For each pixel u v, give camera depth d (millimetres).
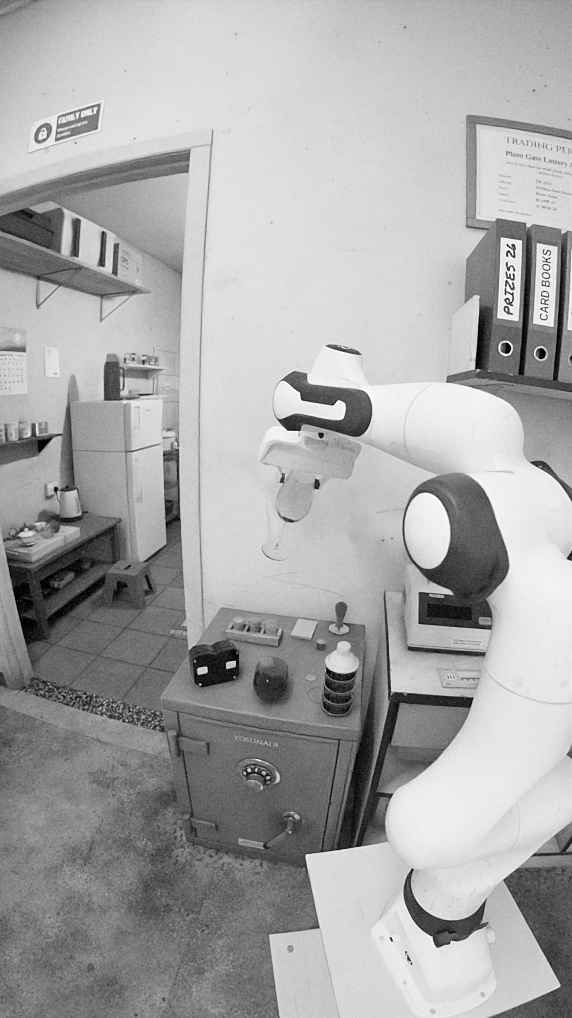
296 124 874
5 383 2190
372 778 904
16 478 2417
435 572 360
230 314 1075
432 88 780
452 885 402
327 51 782
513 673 327
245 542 1272
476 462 396
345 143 875
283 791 949
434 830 348
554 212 834
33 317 2309
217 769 961
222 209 983
